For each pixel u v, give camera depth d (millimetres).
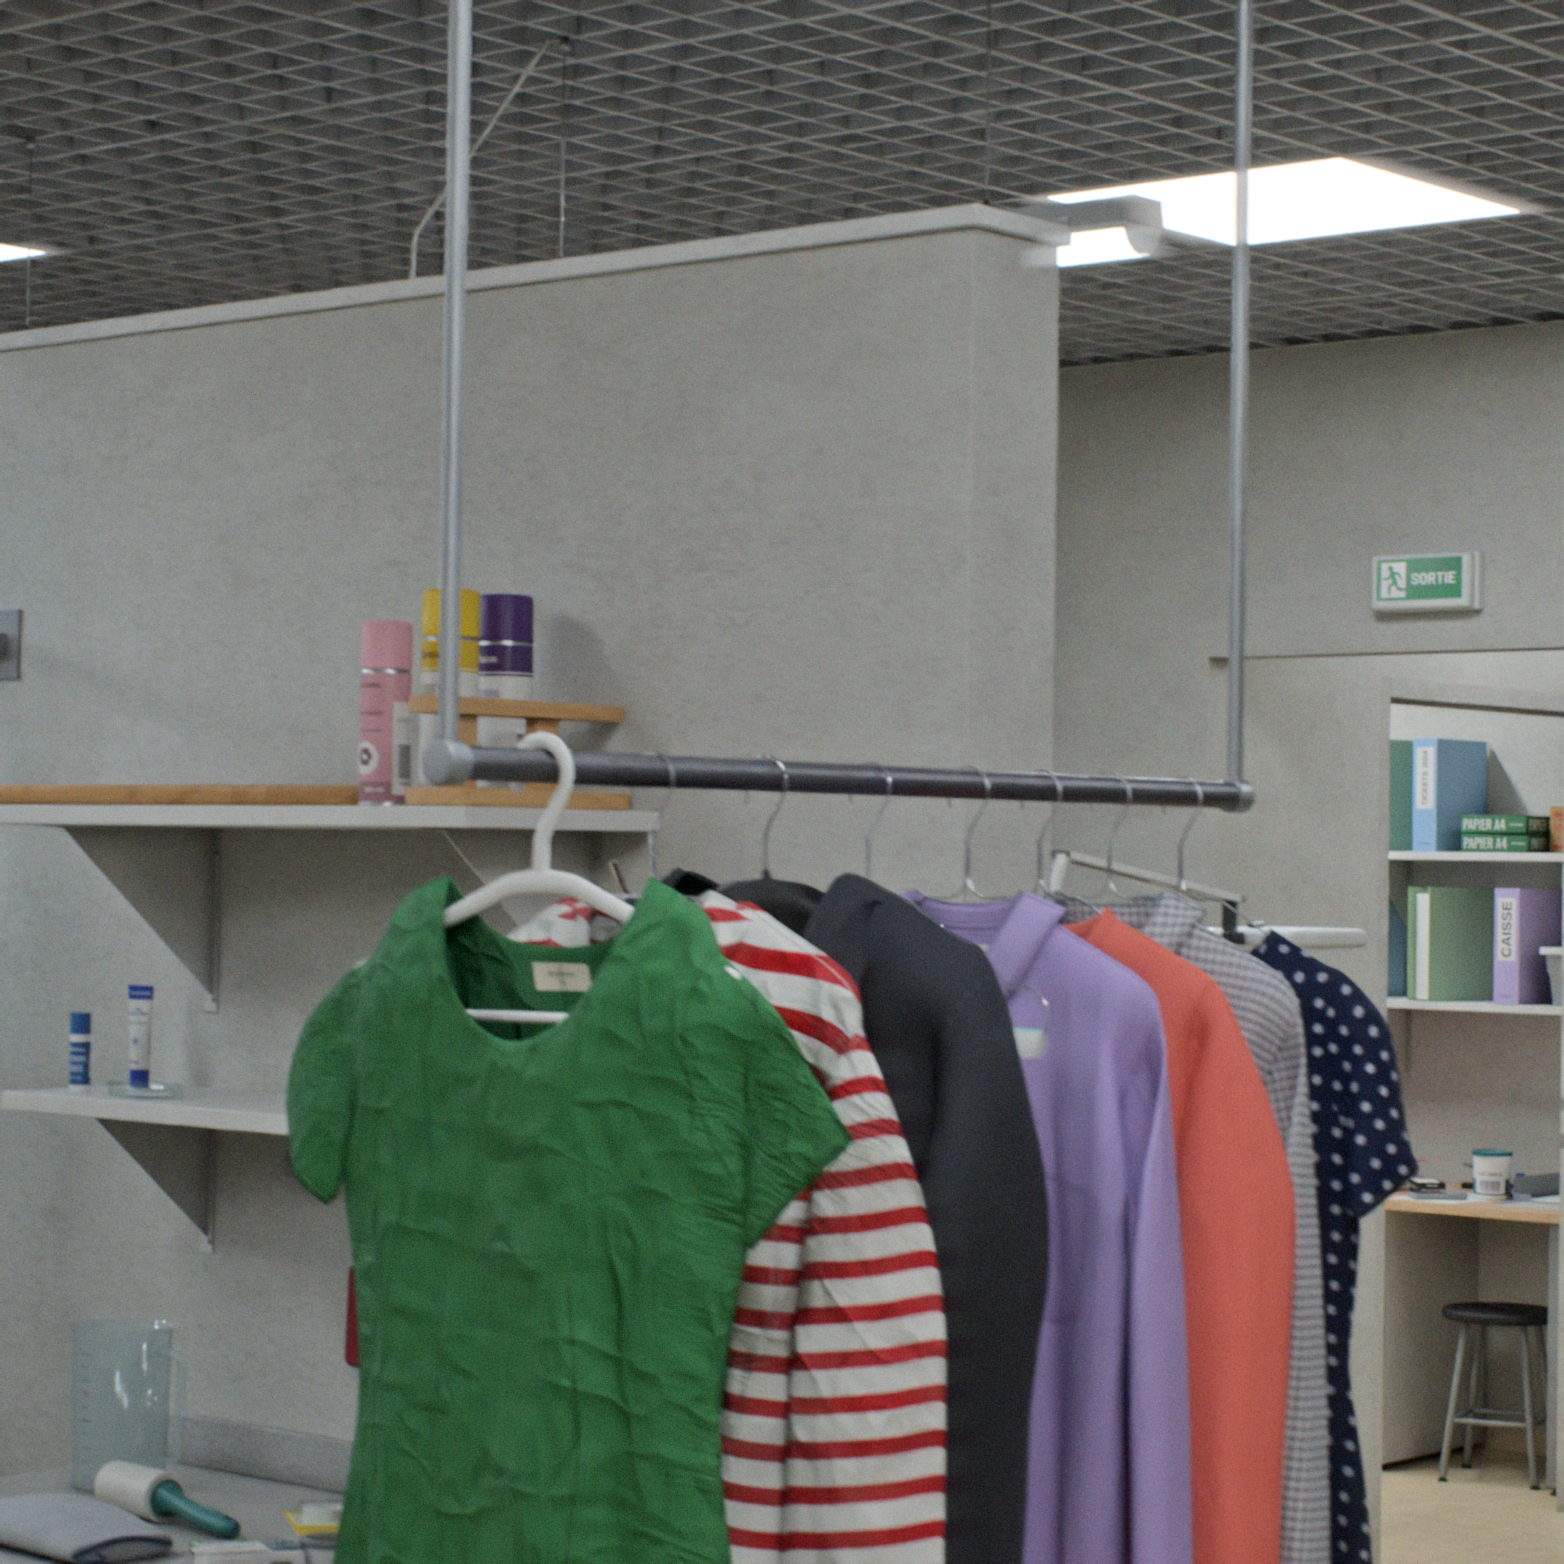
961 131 5540
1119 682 7968
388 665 3883
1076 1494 3141
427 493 4222
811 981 2826
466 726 3826
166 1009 4502
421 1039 2888
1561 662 9169
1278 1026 3311
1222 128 5533
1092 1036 3159
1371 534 7561
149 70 5169
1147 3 4696
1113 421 7997
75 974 4619
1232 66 5028
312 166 5870
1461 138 5488
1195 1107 3217
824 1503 2779
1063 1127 3185
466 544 4177
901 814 3751
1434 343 7475
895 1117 2785
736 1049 2701
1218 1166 3199
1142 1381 3066
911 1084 2909
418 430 4234
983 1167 2853
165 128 5604
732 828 3901
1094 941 3290
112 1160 4562
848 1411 2772
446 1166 2863
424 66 5096
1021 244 3770
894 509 3767
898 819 3753
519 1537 2771
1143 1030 3142
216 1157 4434
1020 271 3769
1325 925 8321
